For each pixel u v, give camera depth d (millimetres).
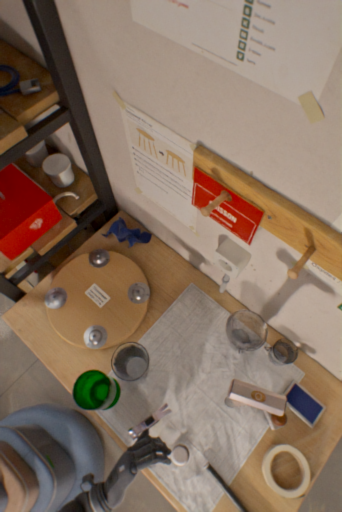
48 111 958
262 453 800
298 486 752
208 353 905
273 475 780
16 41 782
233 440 812
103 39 555
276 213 530
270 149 471
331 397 853
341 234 488
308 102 378
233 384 555
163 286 996
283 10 328
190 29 420
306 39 332
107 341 898
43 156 1094
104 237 1075
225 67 425
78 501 726
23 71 758
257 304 901
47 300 951
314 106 376
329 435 814
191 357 901
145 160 755
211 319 947
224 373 882
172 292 987
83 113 769
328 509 1426
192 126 555
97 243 1065
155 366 892
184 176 686
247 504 756
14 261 965
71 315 932
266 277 754
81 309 939
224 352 906
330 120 377
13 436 1170
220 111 486
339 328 690
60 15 590
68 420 1446
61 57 642
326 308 670
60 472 1204
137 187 895
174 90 523
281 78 381
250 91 424
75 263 1004
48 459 1192
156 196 854
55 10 579
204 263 957
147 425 700
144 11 450
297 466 787
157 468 789
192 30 419
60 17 595
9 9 699
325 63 336
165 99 554
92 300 951
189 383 872
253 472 783
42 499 1087
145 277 983
